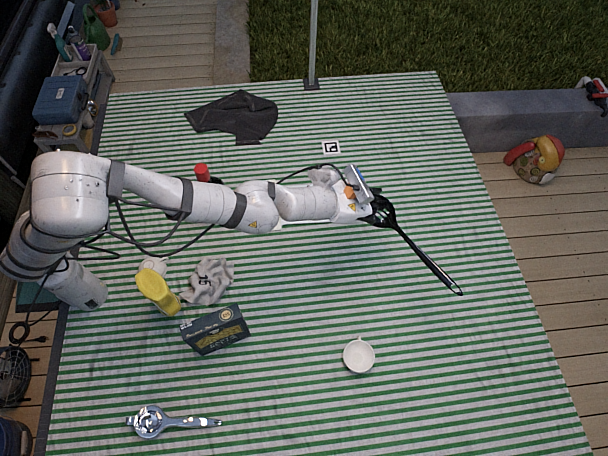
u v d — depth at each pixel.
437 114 1.416
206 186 0.626
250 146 1.325
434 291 1.076
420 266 1.113
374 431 0.901
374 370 0.970
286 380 0.955
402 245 1.146
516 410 0.926
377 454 0.877
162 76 2.789
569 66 2.418
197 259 1.113
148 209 1.194
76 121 2.219
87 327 1.010
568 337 1.896
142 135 1.343
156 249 1.126
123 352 0.980
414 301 1.061
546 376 0.966
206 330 0.825
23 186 2.323
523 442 0.891
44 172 0.465
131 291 1.062
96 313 1.029
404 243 1.149
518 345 1.004
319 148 1.325
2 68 2.909
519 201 2.297
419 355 0.989
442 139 1.356
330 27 2.851
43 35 3.600
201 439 0.886
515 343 1.007
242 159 1.296
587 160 2.466
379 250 1.137
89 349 0.982
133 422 0.864
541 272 2.069
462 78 2.464
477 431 0.903
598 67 2.392
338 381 0.955
